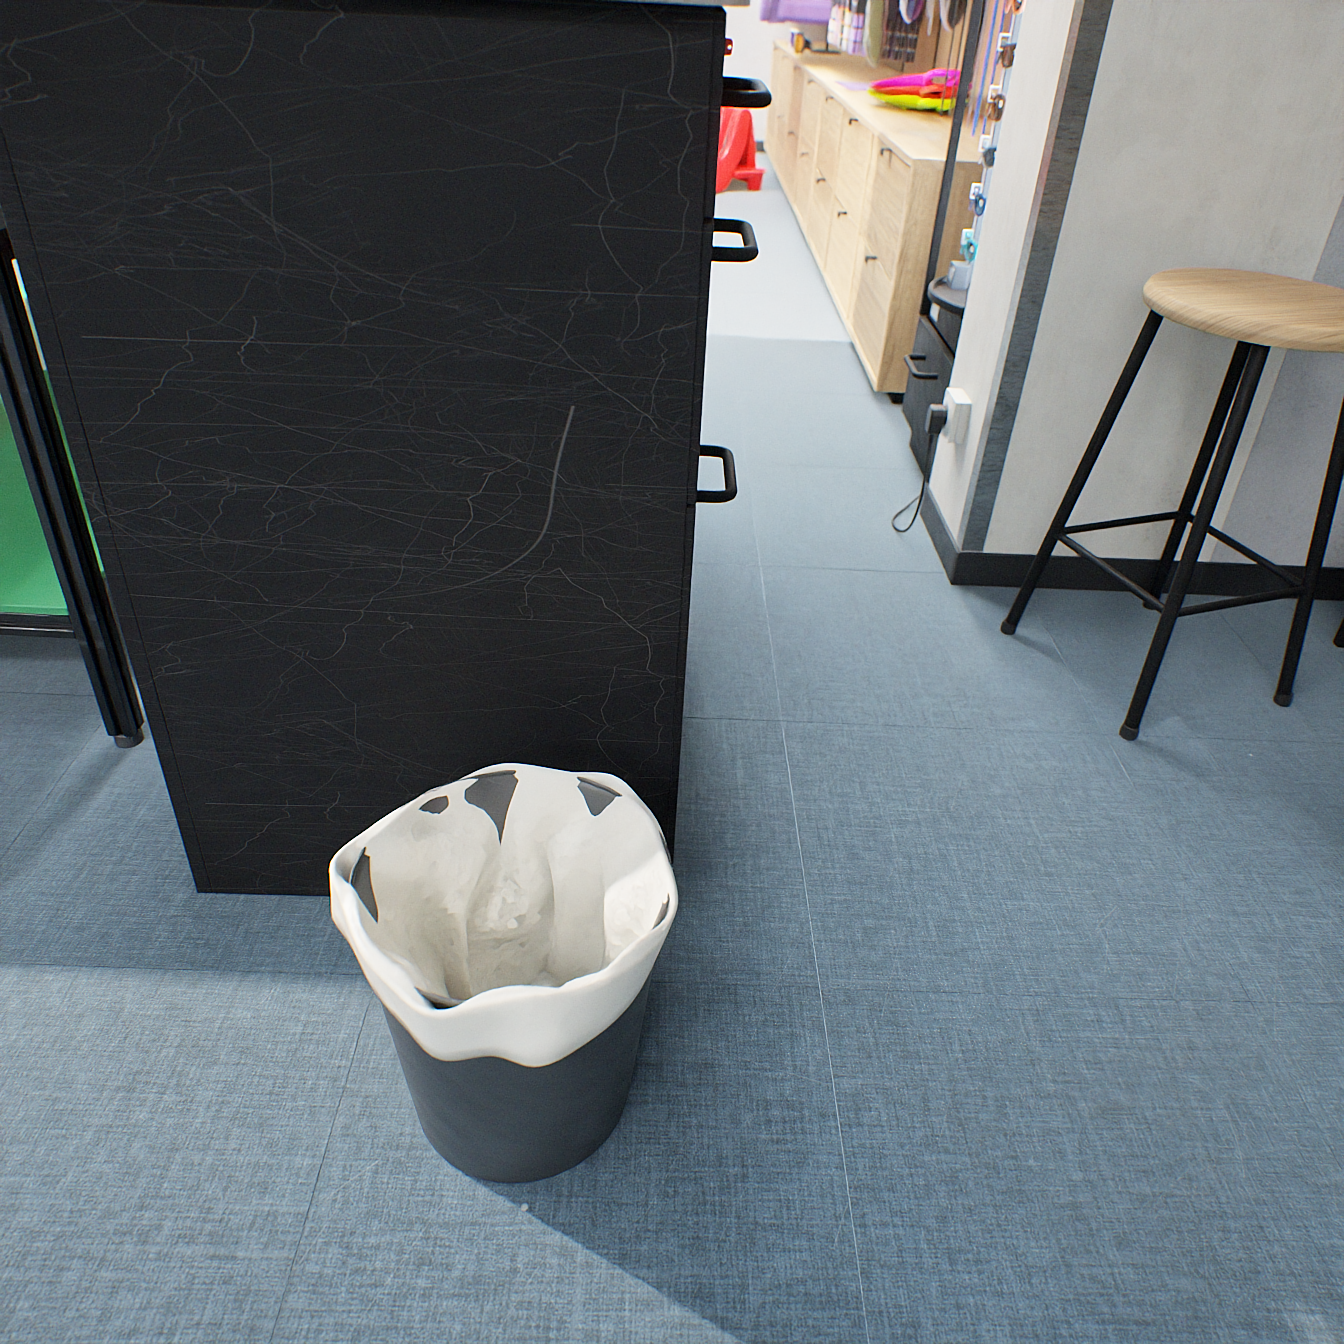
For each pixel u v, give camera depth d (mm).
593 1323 891
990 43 2423
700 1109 1062
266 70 781
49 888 1263
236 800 1182
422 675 1087
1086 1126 1067
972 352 1951
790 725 1602
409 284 868
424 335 891
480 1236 948
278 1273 912
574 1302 905
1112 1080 1113
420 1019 795
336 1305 893
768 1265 938
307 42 771
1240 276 1539
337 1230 945
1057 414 1816
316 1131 1023
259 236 847
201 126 802
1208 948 1272
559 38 770
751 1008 1166
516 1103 894
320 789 1173
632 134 806
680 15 762
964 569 1976
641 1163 1012
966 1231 972
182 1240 931
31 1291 892
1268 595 1584
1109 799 1495
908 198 2526
